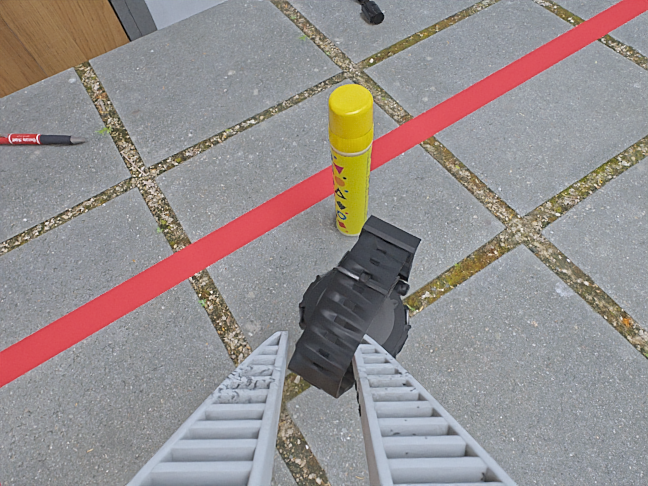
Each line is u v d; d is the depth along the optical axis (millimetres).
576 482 257
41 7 620
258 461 98
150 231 365
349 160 260
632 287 313
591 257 327
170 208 376
